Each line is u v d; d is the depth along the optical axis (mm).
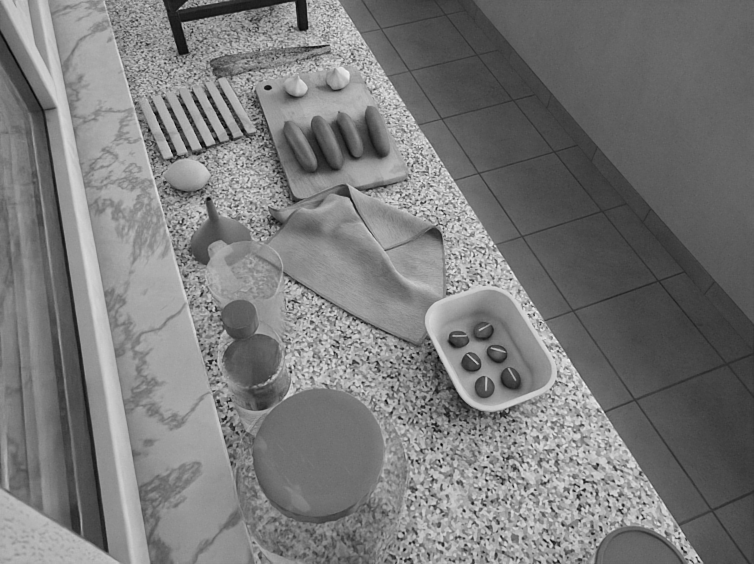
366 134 1173
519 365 909
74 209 719
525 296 986
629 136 2162
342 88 1241
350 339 932
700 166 1907
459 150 2420
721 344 1940
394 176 1111
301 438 531
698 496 1667
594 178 2347
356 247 1016
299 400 550
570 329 1958
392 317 952
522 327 902
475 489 807
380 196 1103
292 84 1203
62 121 808
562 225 2208
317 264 1007
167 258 751
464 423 859
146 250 757
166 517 578
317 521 503
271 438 530
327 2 1453
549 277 2075
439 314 918
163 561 556
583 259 2121
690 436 1764
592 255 2132
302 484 508
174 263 747
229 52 1334
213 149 1161
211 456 612
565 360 921
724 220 1883
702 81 1810
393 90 1275
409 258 1018
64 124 815
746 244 1834
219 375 892
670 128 1975
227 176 1122
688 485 1683
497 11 2721
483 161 2387
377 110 1175
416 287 965
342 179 1103
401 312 958
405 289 965
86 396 581
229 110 1226
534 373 890
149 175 830
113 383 621
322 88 1248
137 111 1216
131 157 848
